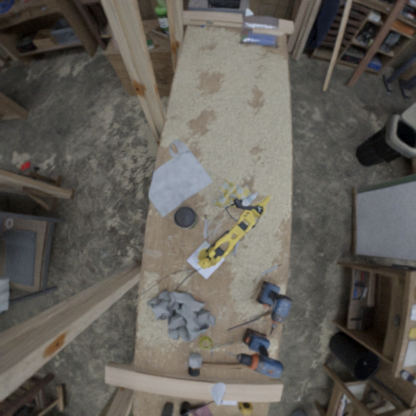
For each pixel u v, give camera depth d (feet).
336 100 6.618
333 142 6.338
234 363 2.715
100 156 6.293
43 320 1.019
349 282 5.618
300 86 6.698
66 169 6.239
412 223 3.894
